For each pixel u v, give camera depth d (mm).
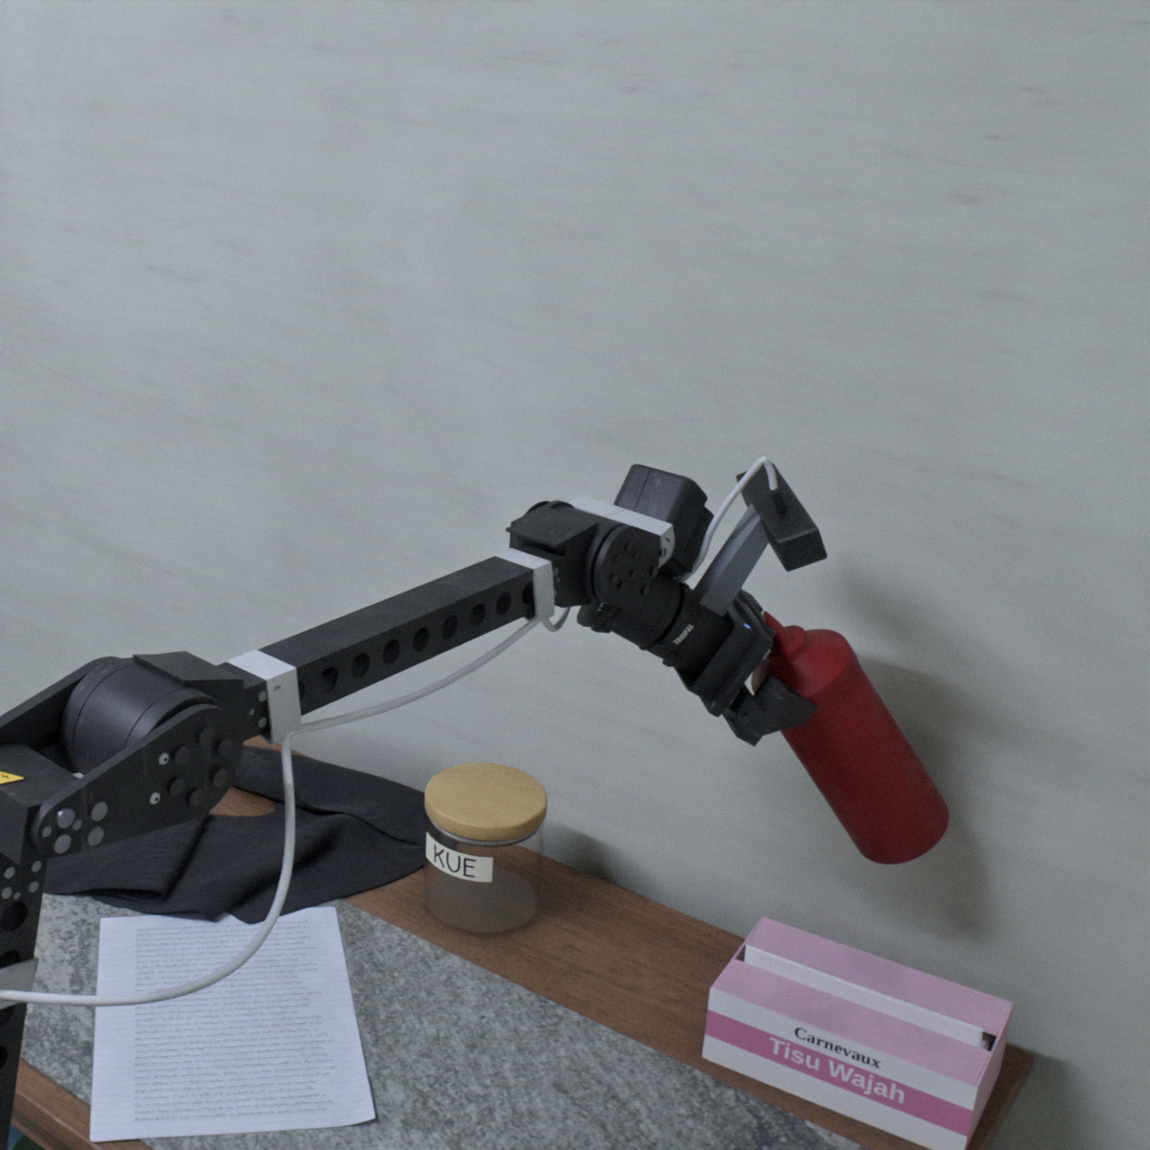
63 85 1711
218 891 1390
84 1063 1201
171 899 1400
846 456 1203
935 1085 1073
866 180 1141
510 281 1378
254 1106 1152
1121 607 1085
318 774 1600
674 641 1101
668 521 1087
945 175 1100
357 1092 1162
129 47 1628
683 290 1265
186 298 1660
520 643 1467
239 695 817
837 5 1123
